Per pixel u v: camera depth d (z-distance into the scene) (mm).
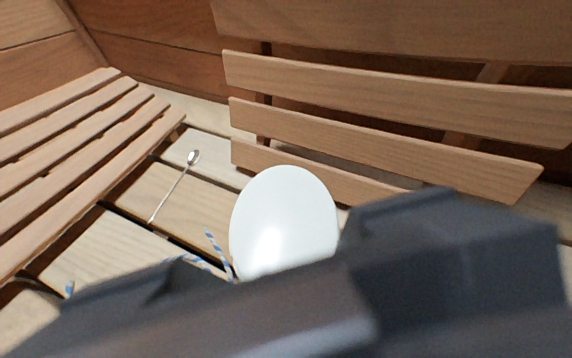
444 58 168
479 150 313
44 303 234
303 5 183
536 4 136
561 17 136
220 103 486
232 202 299
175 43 424
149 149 342
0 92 430
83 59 531
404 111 200
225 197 305
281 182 142
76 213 268
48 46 475
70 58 509
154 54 473
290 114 255
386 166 231
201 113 450
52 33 477
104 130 341
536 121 169
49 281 247
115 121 353
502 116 174
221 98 473
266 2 194
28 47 451
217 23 230
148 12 403
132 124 356
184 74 473
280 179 144
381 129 353
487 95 171
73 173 291
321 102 231
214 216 286
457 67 259
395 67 284
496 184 198
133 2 404
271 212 126
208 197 307
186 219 285
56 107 340
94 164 306
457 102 180
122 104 372
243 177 328
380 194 244
